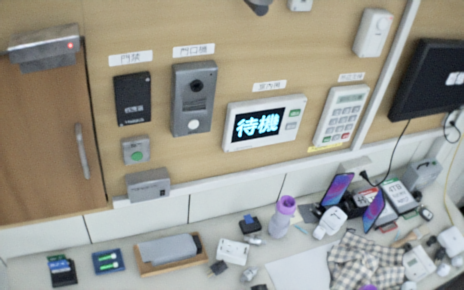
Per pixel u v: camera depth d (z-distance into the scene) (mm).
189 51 719
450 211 1338
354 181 1401
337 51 857
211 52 740
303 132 1025
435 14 879
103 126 768
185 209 1132
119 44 652
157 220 1121
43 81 616
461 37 986
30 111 646
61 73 621
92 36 619
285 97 890
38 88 621
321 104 970
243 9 694
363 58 904
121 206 940
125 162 839
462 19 930
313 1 734
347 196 1284
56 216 871
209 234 1164
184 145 897
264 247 1154
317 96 943
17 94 610
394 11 825
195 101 778
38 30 562
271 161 1064
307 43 809
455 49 915
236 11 692
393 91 1046
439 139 1409
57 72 616
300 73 866
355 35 840
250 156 1015
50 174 772
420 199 1338
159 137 850
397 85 1033
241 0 679
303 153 1093
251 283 1063
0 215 794
